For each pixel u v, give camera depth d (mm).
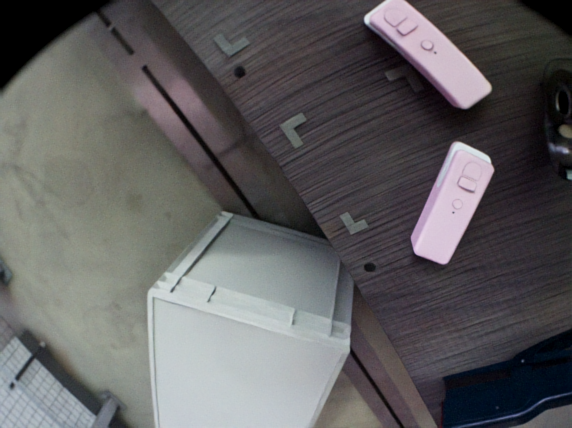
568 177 194
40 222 997
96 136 792
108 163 856
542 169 233
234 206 943
